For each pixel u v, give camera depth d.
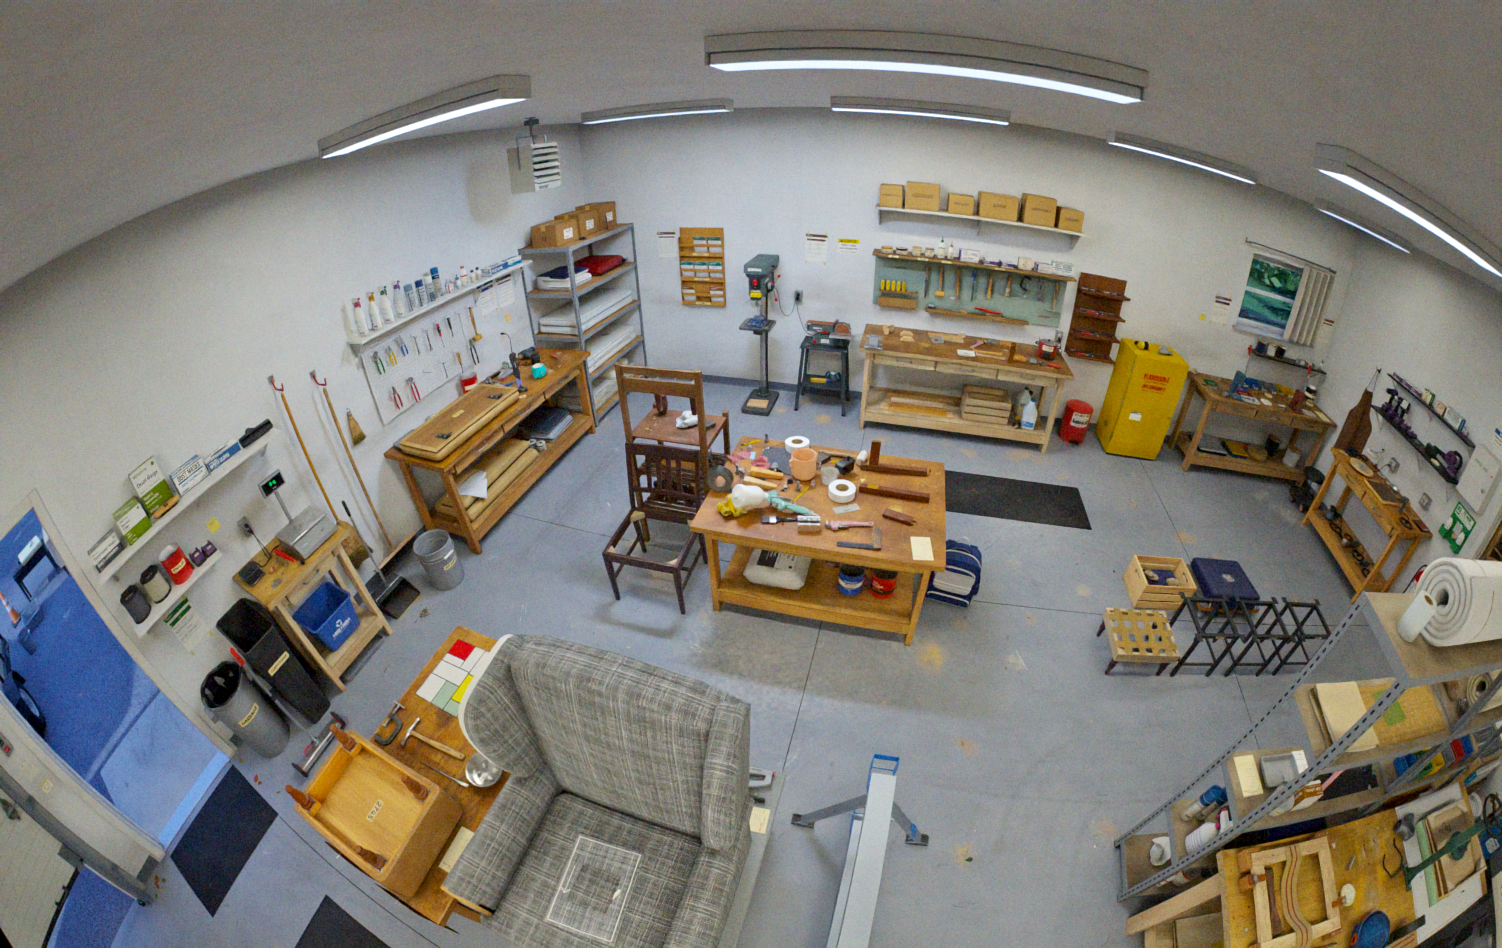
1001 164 4.185
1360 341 3.286
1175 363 4.148
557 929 1.069
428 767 1.516
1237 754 1.320
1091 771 2.231
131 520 1.342
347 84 0.930
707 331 5.846
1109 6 0.613
